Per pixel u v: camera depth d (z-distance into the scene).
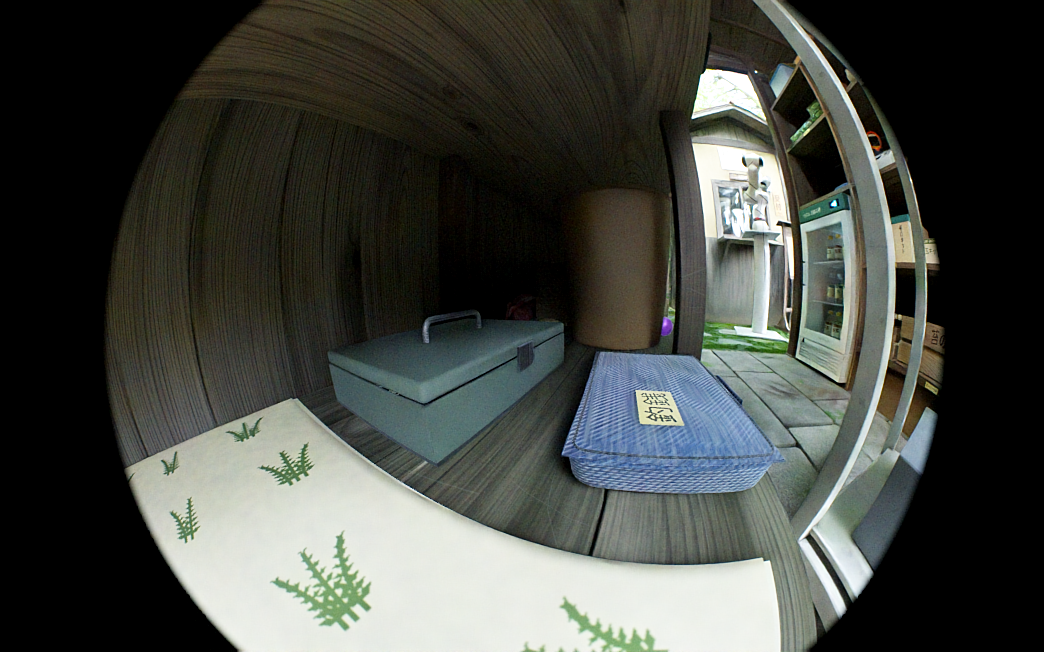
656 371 0.211
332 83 0.133
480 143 0.372
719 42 0.511
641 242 0.359
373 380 0.162
